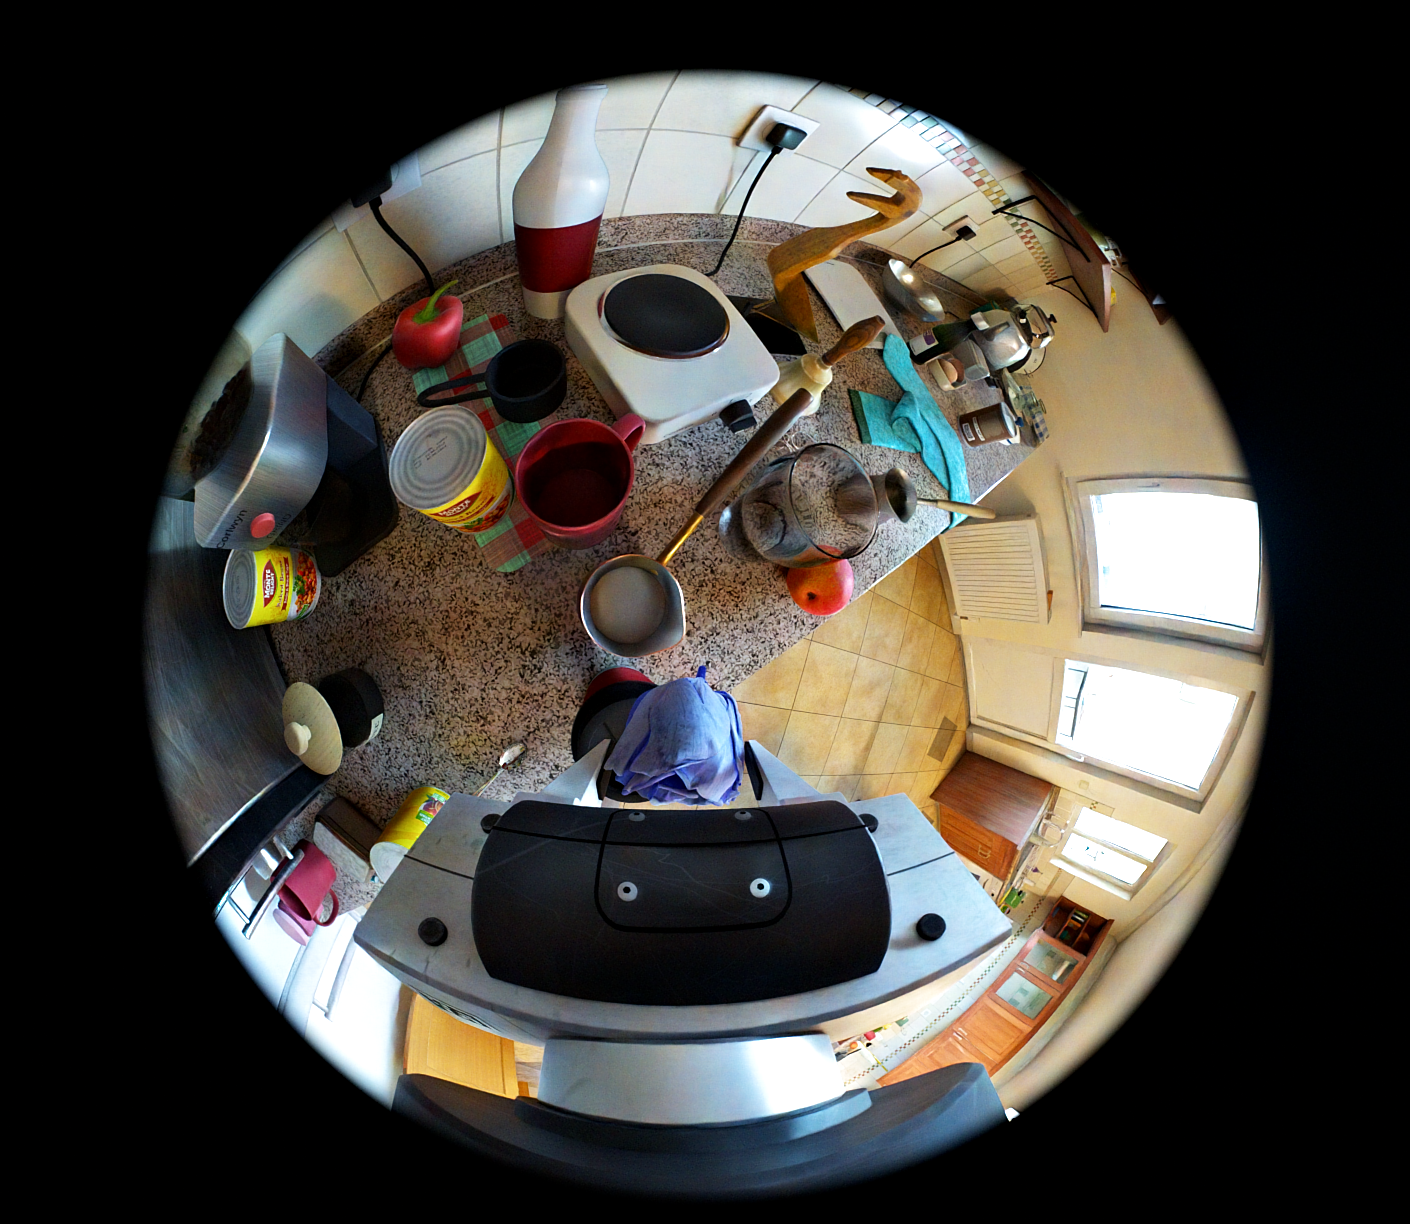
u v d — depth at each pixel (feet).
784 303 0.802
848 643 5.116
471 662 0.868
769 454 1.112
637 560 0.755
